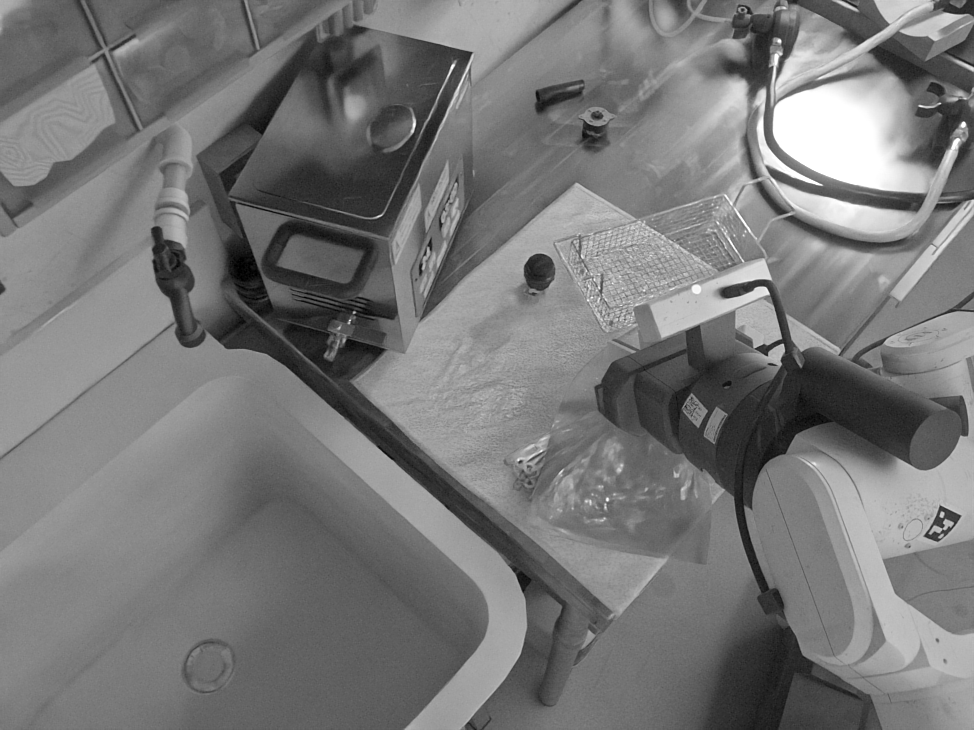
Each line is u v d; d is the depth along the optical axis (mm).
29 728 1196
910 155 1223
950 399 734
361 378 1060
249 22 711
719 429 553
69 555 1067
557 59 1324
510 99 1285
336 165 907
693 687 1750
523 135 1250
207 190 1050
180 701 1211
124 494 1080
